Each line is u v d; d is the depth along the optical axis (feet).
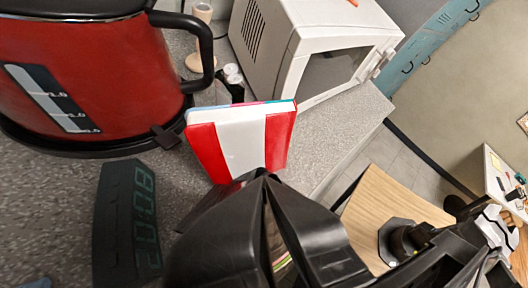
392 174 4.958
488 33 4.996
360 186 1.594
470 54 5.226
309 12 0.663
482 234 0.653
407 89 5.591
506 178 5.761
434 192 5.967
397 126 6.100
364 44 1.270
